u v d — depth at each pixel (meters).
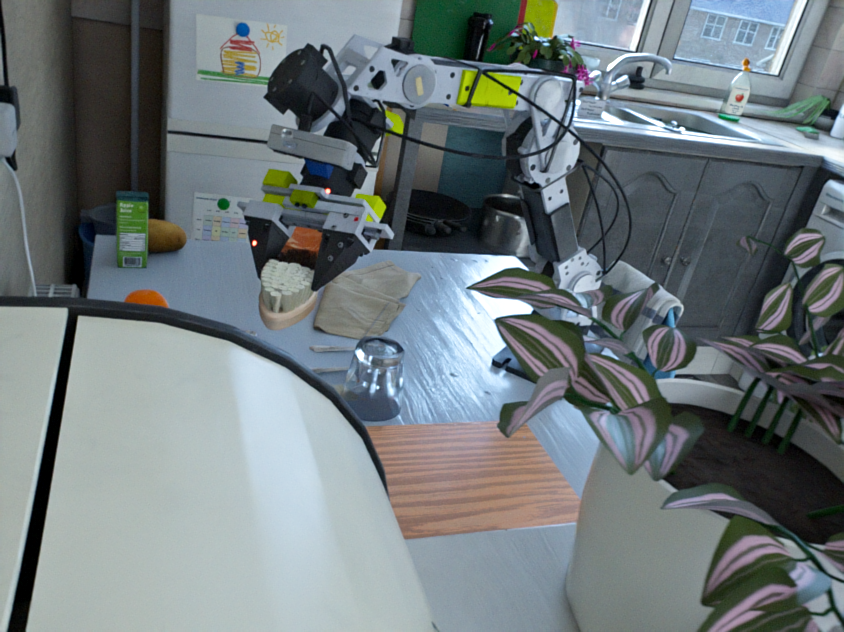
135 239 1.190
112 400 0.277
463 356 1.157
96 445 0.253
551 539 0.515
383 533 0.317
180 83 1.790
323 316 1.161
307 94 0.778
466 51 2.507
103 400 0.275
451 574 0.468
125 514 0.229
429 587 0.456
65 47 2.036
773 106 3.280
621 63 2.698
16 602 0.385
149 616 0.199
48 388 0.268
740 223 2.619
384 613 0.260
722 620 0.278
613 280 1.426
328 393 0.386
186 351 0.325
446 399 1.036
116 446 0.255
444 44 2.552
